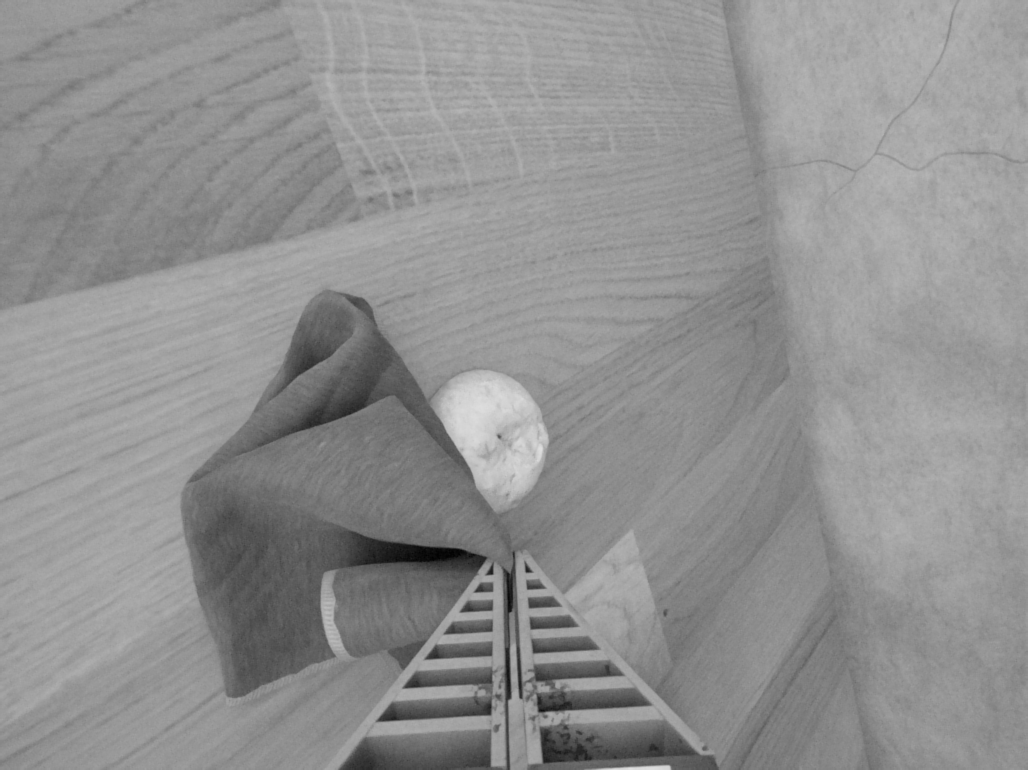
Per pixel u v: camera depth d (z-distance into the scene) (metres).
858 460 0.595
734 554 0.472
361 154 0.252
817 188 0.512
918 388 0.524
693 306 0.430
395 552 0.254
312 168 0.238
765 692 0.507
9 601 0.177
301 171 0.235
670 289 0.410
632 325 0.381
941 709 0.655
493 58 0.302
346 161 0.248
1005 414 0.486
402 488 0.186
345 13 0.247
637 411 0.385
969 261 0.458
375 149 0.257
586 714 0.116
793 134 0.507
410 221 0.269
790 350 0.595
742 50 0.507
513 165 0.311
